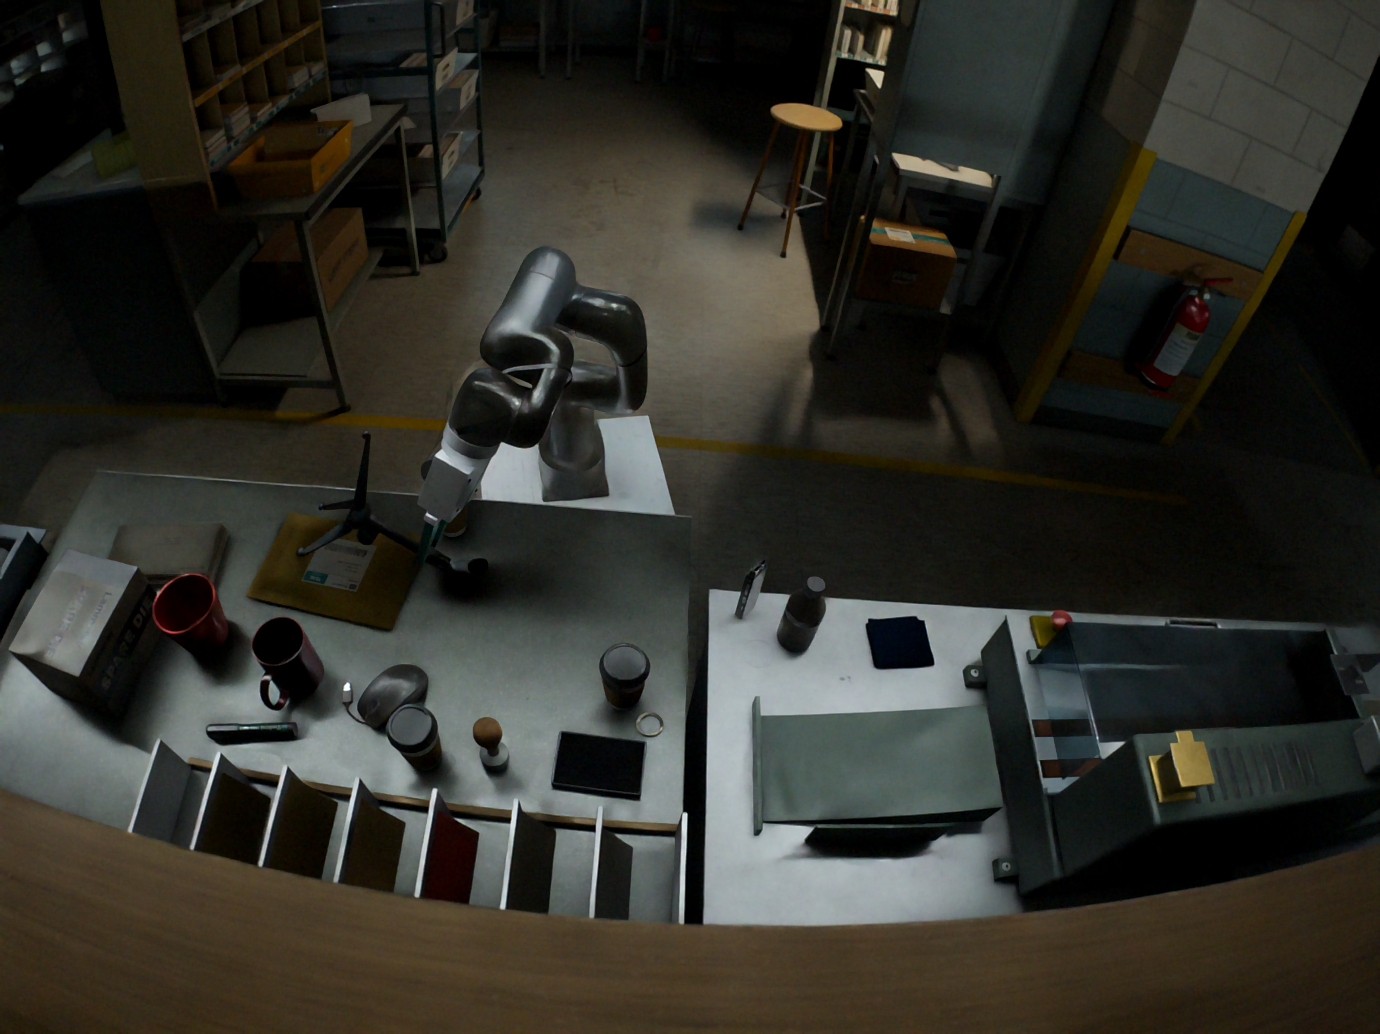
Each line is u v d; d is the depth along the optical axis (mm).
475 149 4000
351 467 2340
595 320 1065
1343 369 3706
